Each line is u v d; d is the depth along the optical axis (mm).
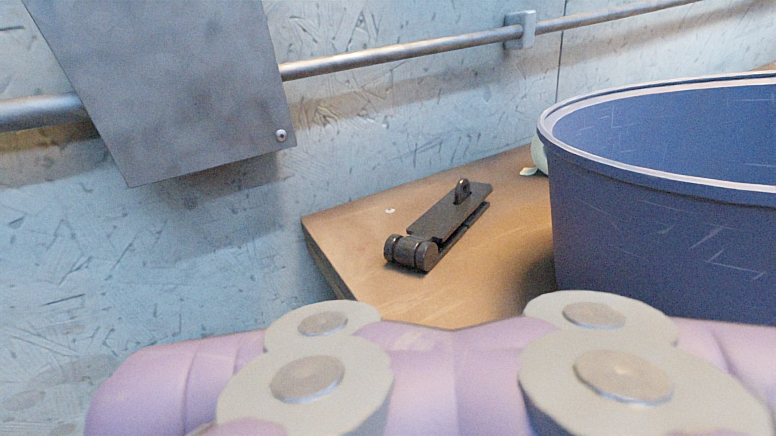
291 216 325
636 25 438
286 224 326
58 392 291
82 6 182
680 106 207
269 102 237
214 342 57
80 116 215
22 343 267
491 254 237
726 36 532
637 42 451
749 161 201
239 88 225
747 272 105
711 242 106
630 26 434
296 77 259
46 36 180
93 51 189
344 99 307
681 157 215
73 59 187
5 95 216
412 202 322
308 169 316
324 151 317
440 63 336
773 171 196
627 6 383
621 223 125
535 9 362
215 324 331
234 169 288
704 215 103
